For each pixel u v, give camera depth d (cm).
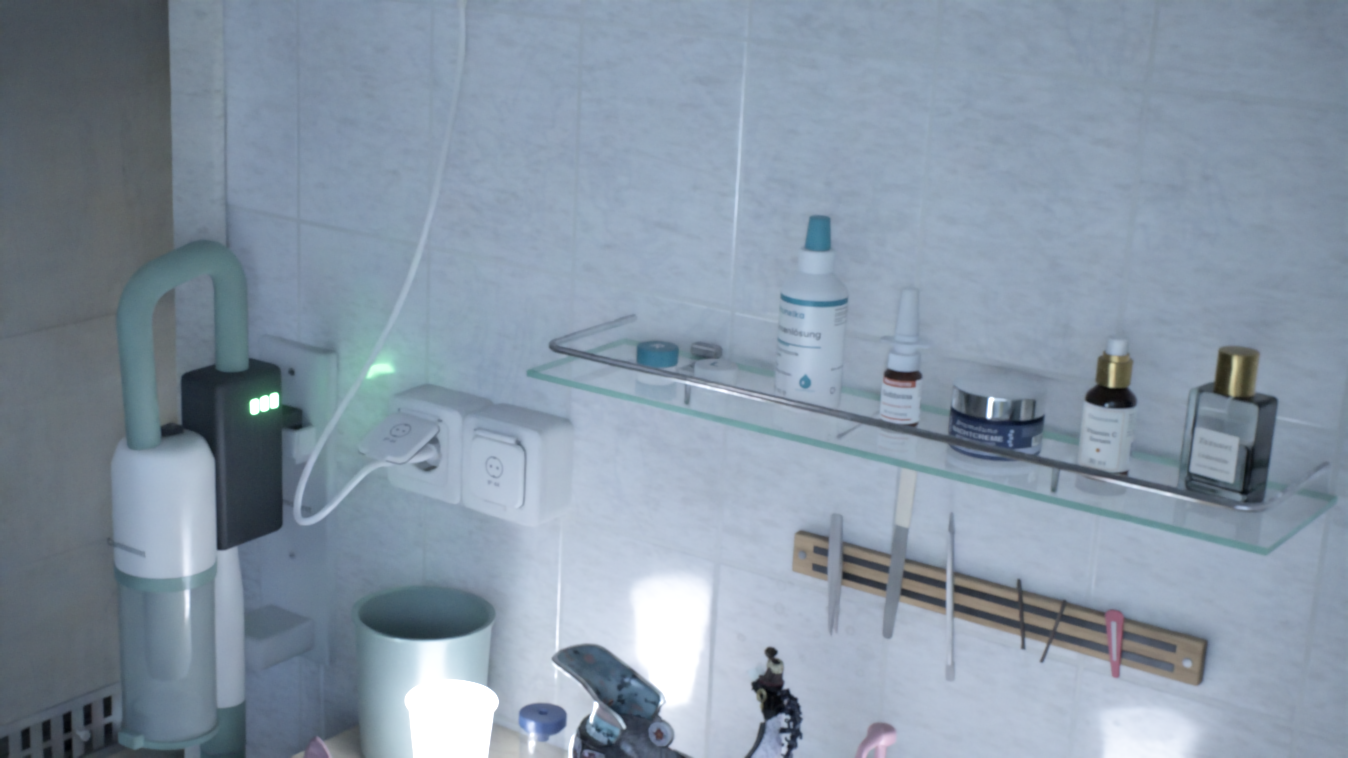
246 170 192.0
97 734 337.3
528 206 172.5
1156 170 138.9
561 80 167.6
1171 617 145.2
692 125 160.8
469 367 180.3
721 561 168.2
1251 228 135.9
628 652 176.3
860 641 161.6
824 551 160.5
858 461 158.2
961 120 146.9
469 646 174.6
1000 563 152.6
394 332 184.9
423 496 187.1
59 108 305.1
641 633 174.9
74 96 306.7
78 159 309.7
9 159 300.4
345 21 180.5
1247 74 133.9
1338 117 131.0
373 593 182.0
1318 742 140.6
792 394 149.8
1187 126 137.0
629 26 162.5
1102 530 147.0
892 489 156.8
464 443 176.4
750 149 158.1
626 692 148.6
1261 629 141.4
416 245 181.1
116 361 323.5
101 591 331.2
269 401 186.6
